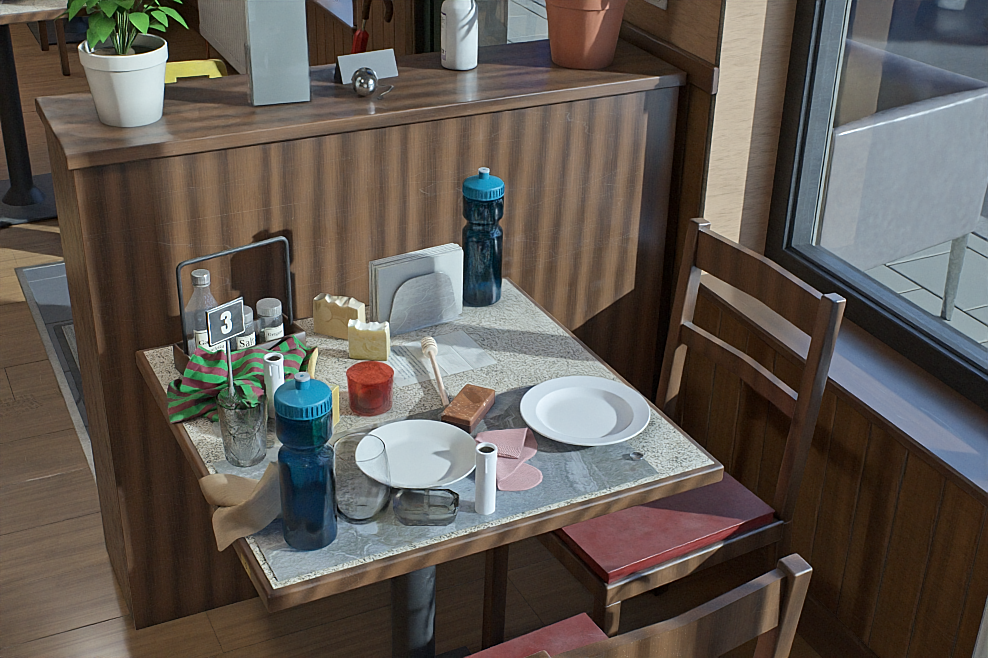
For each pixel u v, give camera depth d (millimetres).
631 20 2907
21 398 3486
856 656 2572
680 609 2805
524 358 2227
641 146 2728
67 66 5848
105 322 2381
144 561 2643
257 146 2360
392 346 2253
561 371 2191
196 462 1938
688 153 2797
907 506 2374
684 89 2765
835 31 2644
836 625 2612
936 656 2380
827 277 2724
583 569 2228
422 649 2287
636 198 2782
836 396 2501
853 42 4004
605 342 2920
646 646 1469
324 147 2417
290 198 2433
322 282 2540
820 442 2572
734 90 2669
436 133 2506
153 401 2494
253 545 1767
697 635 1505
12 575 2853
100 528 3005
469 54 2648
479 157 2570
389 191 2517
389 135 2464
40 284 4070
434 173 2542
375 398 2066
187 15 6618
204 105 2442
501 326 2325
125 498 2560
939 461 2242
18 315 3890
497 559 2534
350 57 2573
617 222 2788
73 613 2750
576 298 2829
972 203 3766
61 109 2405
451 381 2155
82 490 3132
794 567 1562
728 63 2633
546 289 2784
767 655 1634
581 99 2603
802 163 2751
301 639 2697
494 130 2558
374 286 2248
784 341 2594
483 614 2625
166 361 2191
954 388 2444
